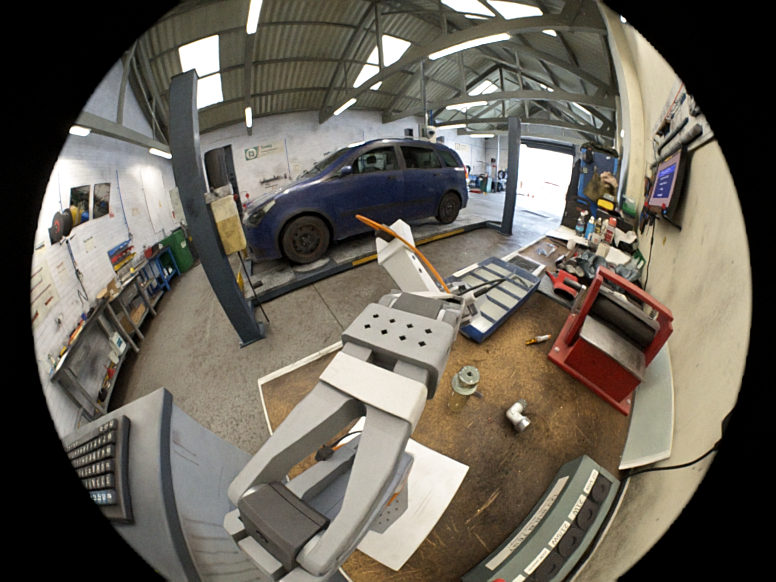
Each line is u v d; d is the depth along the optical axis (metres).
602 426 0.192
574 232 1.166
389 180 2.425
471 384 0.241
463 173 3.142
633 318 0.218
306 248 2.280
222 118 3.464
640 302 0.416
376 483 0.052
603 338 0.253
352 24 1.994
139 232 1.949
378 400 0.077
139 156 1.391
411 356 0.088
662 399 0.109
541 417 0.255
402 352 0.090
